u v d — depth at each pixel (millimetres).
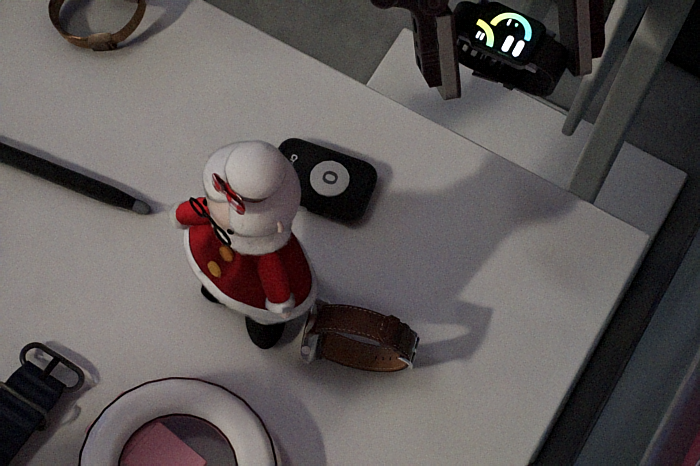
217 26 838
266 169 637
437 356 775
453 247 798
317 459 752
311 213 800
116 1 840
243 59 832
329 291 785
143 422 731
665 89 1692
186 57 830
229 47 834
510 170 817
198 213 673
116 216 793
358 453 754
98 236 788
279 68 831
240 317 777
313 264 790
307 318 743
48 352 757
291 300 702
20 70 821
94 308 774
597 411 1510
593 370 1564
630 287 1601
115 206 795
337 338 772
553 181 1628
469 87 1664
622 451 981
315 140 816
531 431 764
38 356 762
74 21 834
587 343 783
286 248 703
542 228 805
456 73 655
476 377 772
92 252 785
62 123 811
